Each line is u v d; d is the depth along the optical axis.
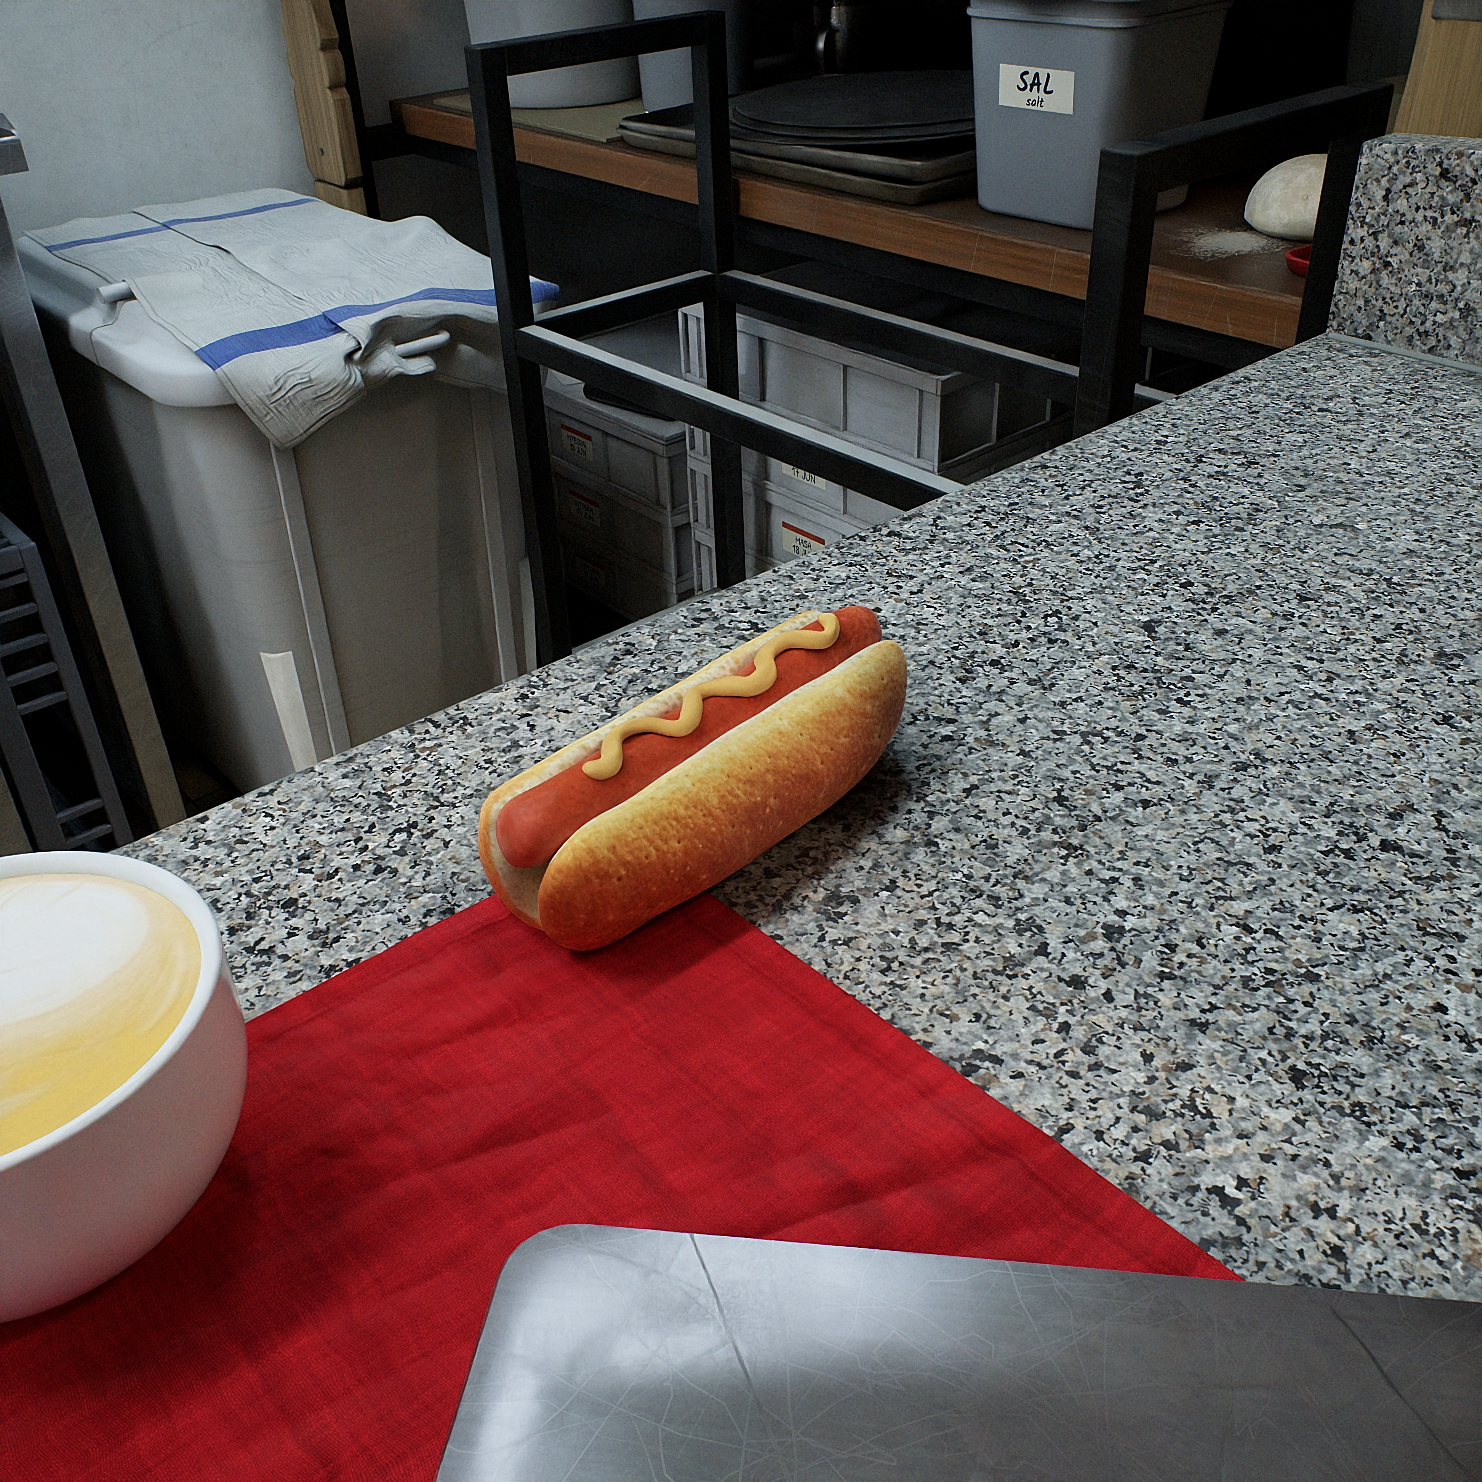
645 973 0.380
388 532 1.506
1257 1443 0.262
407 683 1.610
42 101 1.668
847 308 1.342
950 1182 0.320
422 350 1.384
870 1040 0.357
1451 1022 0.356
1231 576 0.558
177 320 1.338
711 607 0.552
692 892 0.385
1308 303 0.991
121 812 1.677
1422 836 0.418
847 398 1.488
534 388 1.368
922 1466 0.261
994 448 1.468
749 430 1.120
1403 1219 0.309
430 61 1.949
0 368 1.751
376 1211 0.319
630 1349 0.283
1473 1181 0.316
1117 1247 0.304
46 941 0.310
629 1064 0.353
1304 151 1.385
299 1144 0.336
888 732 0.435
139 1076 0.271
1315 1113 0.334
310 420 1.336
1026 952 0.383
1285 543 0.580
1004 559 0.577
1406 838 0.418
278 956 0.393
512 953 0.389
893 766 0.458
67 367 1.582
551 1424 0.270
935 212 1.288
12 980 0.299
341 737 1.579
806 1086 0.345
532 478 1.408
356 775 0.465
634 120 1.575
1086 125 1.166
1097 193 0.802
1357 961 0.376
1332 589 0.546
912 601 0.550
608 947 0.390
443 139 1.816
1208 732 0.468
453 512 1.549
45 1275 0.271
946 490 0.989
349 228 1.606
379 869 0.423
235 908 0.411
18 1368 0.290
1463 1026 0.355
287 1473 0.269
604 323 1.392
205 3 1.739
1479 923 0.386
